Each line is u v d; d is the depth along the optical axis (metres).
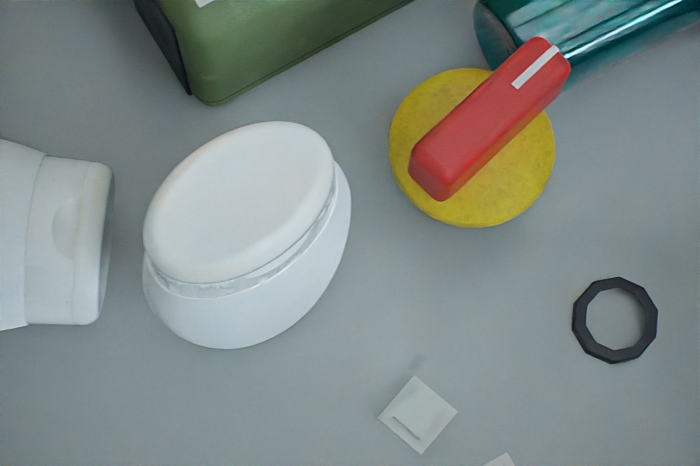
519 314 0.443
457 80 0.421
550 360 0.439
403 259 0.448
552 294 0.445
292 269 0.361
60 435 0.429
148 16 0.436
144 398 0.433
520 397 0.436
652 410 0.436
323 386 0.436
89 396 0.433
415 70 0.466
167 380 0.435
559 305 0.444
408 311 0.443
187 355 0.437
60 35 0.467
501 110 0.394
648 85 0.466
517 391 0.436
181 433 0.431
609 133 0.461
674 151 0.460
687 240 0.451
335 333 0.440
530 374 0.438
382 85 0.464
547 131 0.420
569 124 0.462
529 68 0.398
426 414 0.428
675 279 0.448
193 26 0.393
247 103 0.461
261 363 0.437
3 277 0.407
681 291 0.447
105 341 0.438
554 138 0.421
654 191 0.456
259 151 0.341
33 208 0.412
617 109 0.463
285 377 0.436
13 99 0.460
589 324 0.443
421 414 0.428
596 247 0.450
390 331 0.441
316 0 0.413
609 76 0.467
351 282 0.445
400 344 0.440
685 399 0.437
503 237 0.450
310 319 0.441
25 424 0.430
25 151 0.426
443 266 0.447
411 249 0.449
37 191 0.415
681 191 0.456
